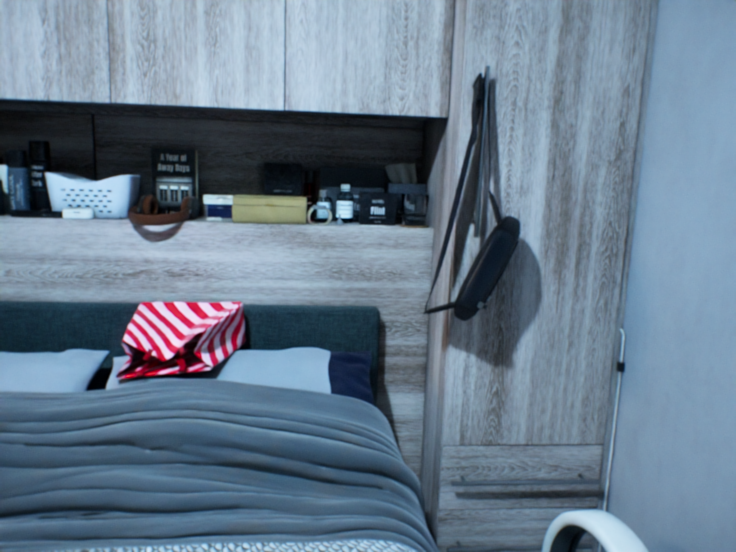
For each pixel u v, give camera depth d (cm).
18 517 107.3
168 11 140.4
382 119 183.5
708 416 118.8
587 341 150.7
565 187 143.3
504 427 152.7
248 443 115.3
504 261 130.7
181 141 179.0
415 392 174.7
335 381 141.2
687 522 124.7
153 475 112.5
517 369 150.3
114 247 159.6
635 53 139.3
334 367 145.1
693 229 124.5
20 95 140.6
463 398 150.3
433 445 162.3
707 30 121.2
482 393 150.5
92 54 140.5
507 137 140.0
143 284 162.0
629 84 140.4
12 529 102.8
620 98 140.8
